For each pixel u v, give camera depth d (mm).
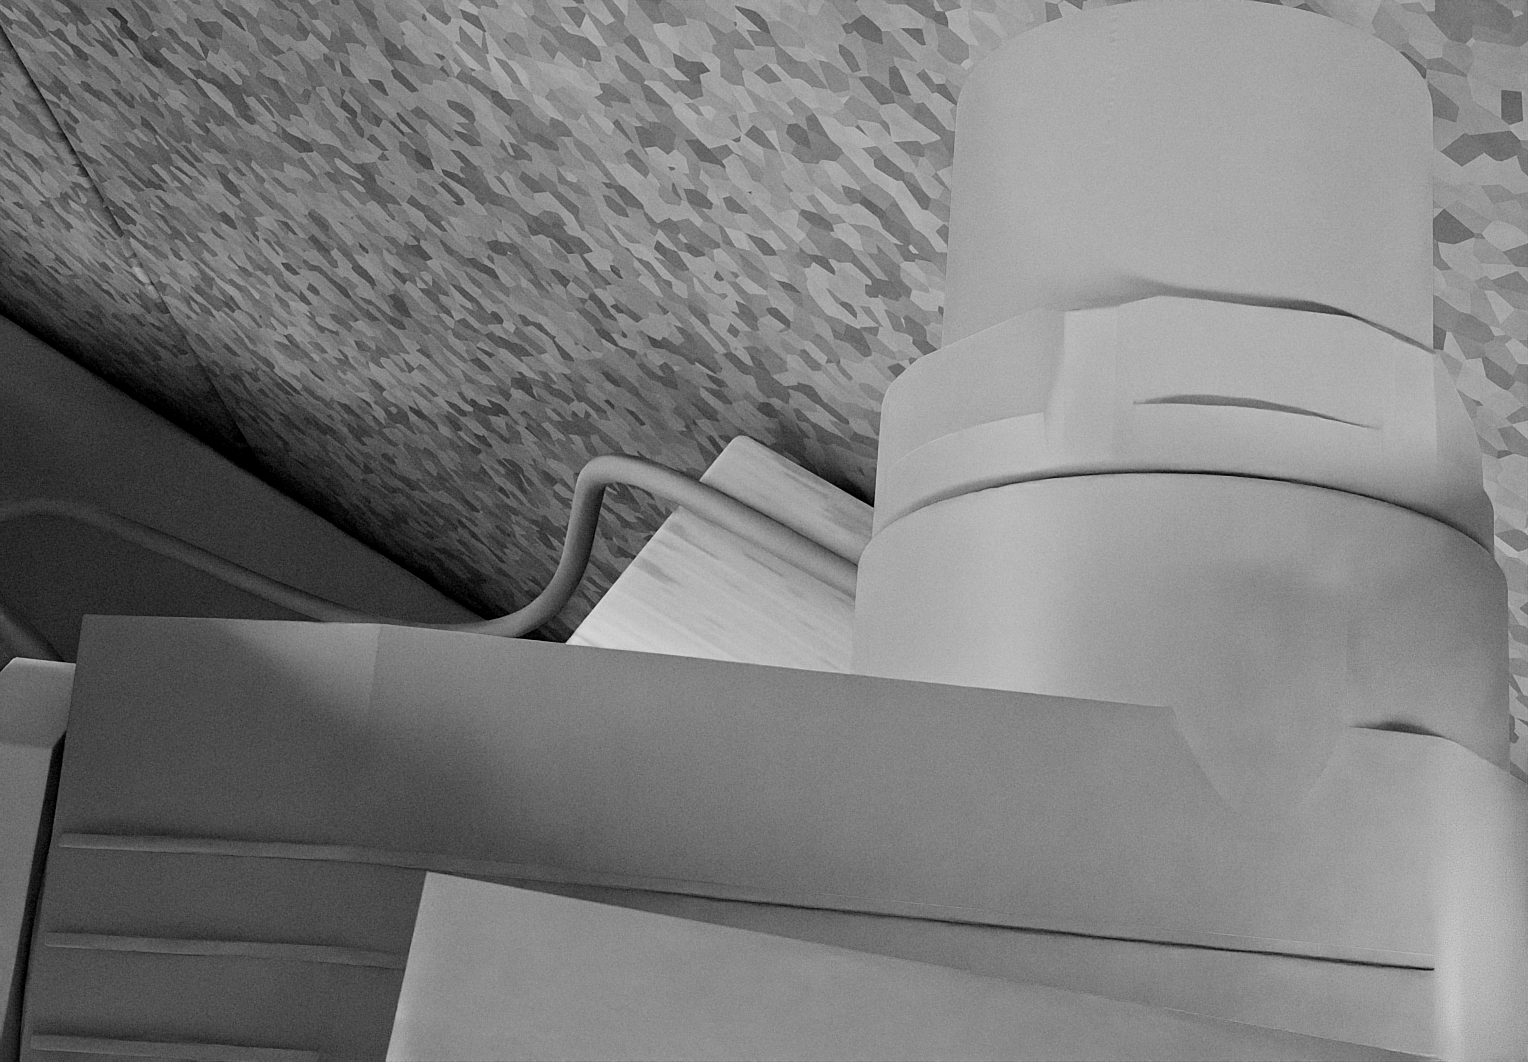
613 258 337
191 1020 114
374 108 347
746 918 116
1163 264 134
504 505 455
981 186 144
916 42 249
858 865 118
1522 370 229
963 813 119
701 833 118
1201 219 135
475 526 477
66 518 490
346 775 117
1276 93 137
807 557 326
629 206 321
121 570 524
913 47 250
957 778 120
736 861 117
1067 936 118
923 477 136
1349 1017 117
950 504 132
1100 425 129
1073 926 117
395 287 400
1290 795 121
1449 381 137
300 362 464
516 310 375
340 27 333
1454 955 119
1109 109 138
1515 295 221
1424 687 126
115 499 532
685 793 118
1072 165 139
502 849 117
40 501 489
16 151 470
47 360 552
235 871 116
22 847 119
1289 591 125
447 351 408
